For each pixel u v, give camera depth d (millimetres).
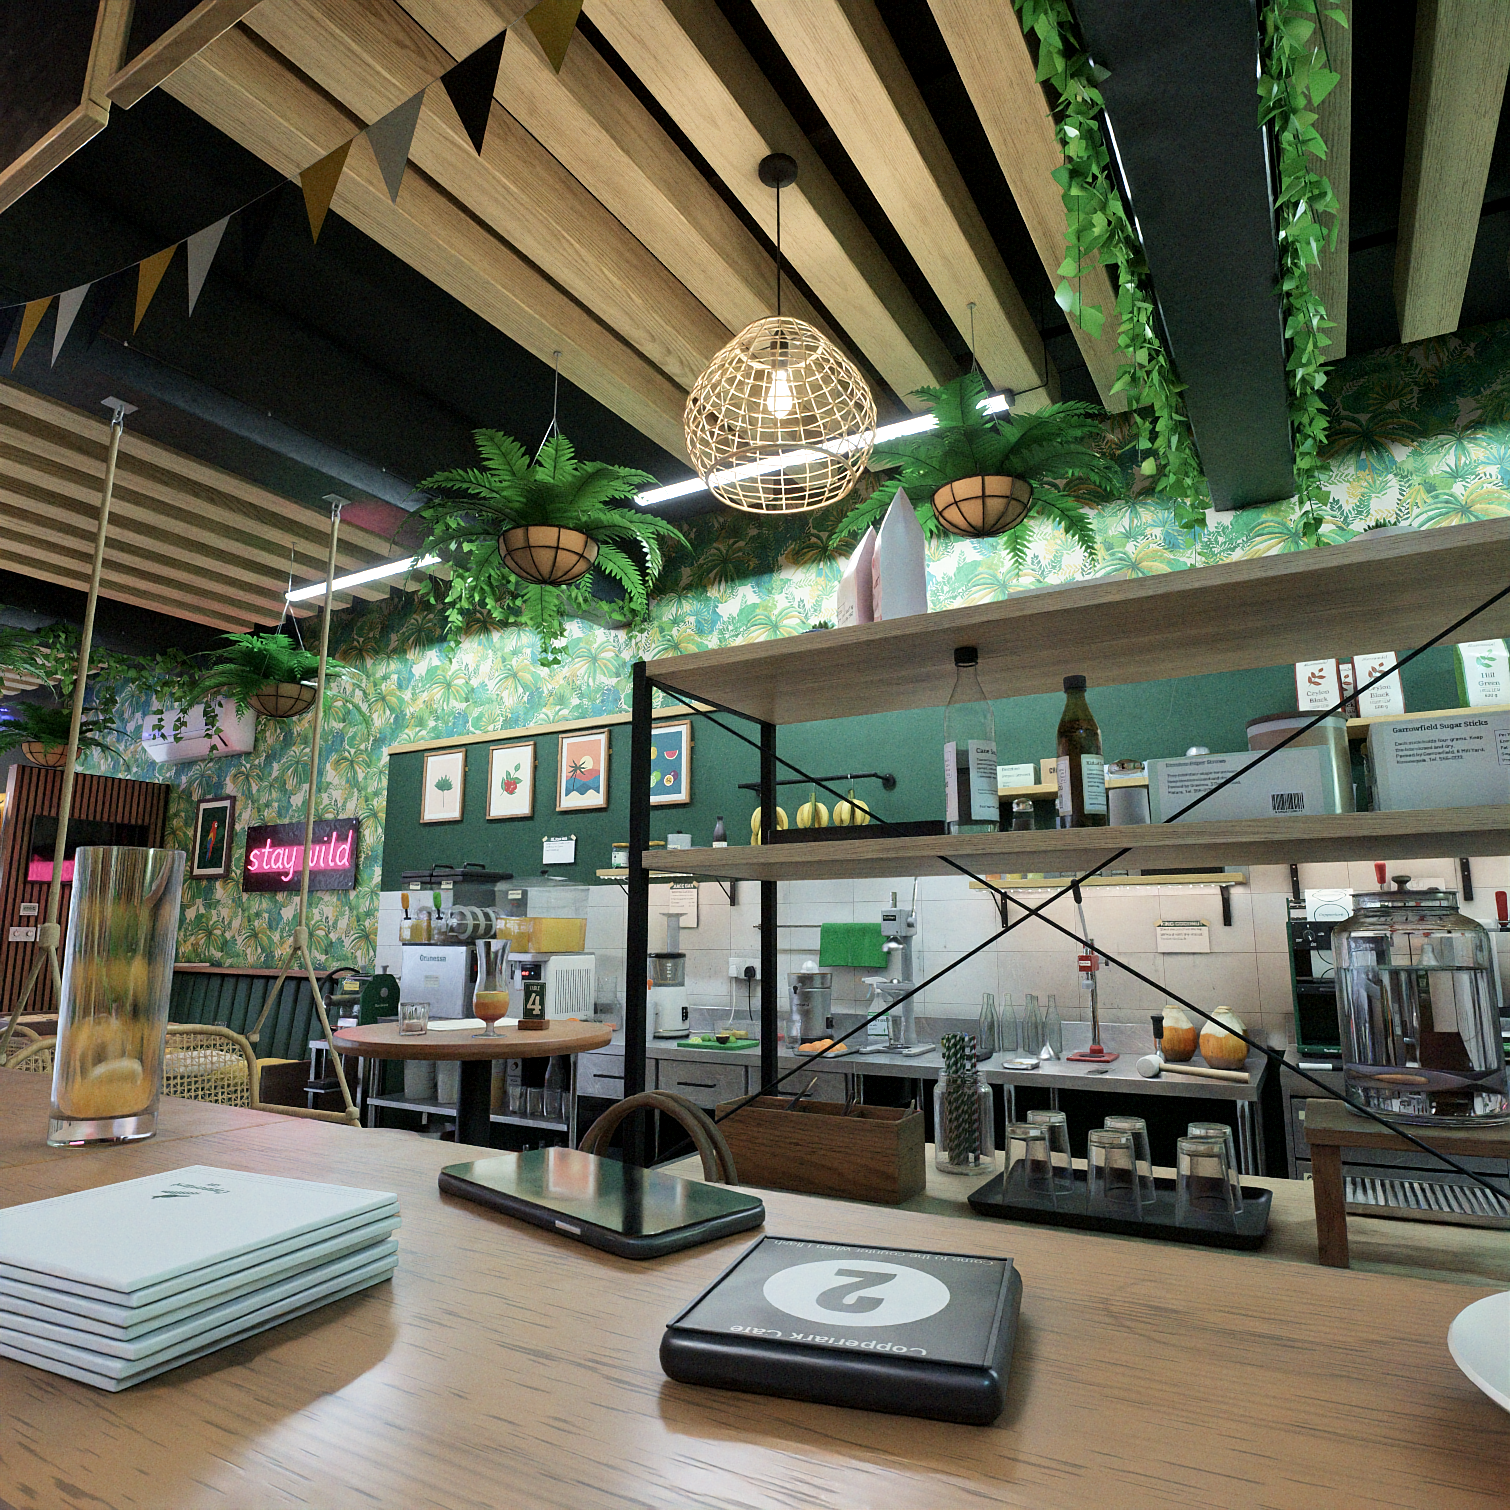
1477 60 1877
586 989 4482
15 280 2493
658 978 4036
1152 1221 1228
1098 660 1540
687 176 2386
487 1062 2201
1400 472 3303
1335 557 1141
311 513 4008
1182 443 3033
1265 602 1267
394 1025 2318
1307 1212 1269
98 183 2632
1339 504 3385
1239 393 2791
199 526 4151
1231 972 3326
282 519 4187
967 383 2365
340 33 1845
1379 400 3371
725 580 4679
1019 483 2464
